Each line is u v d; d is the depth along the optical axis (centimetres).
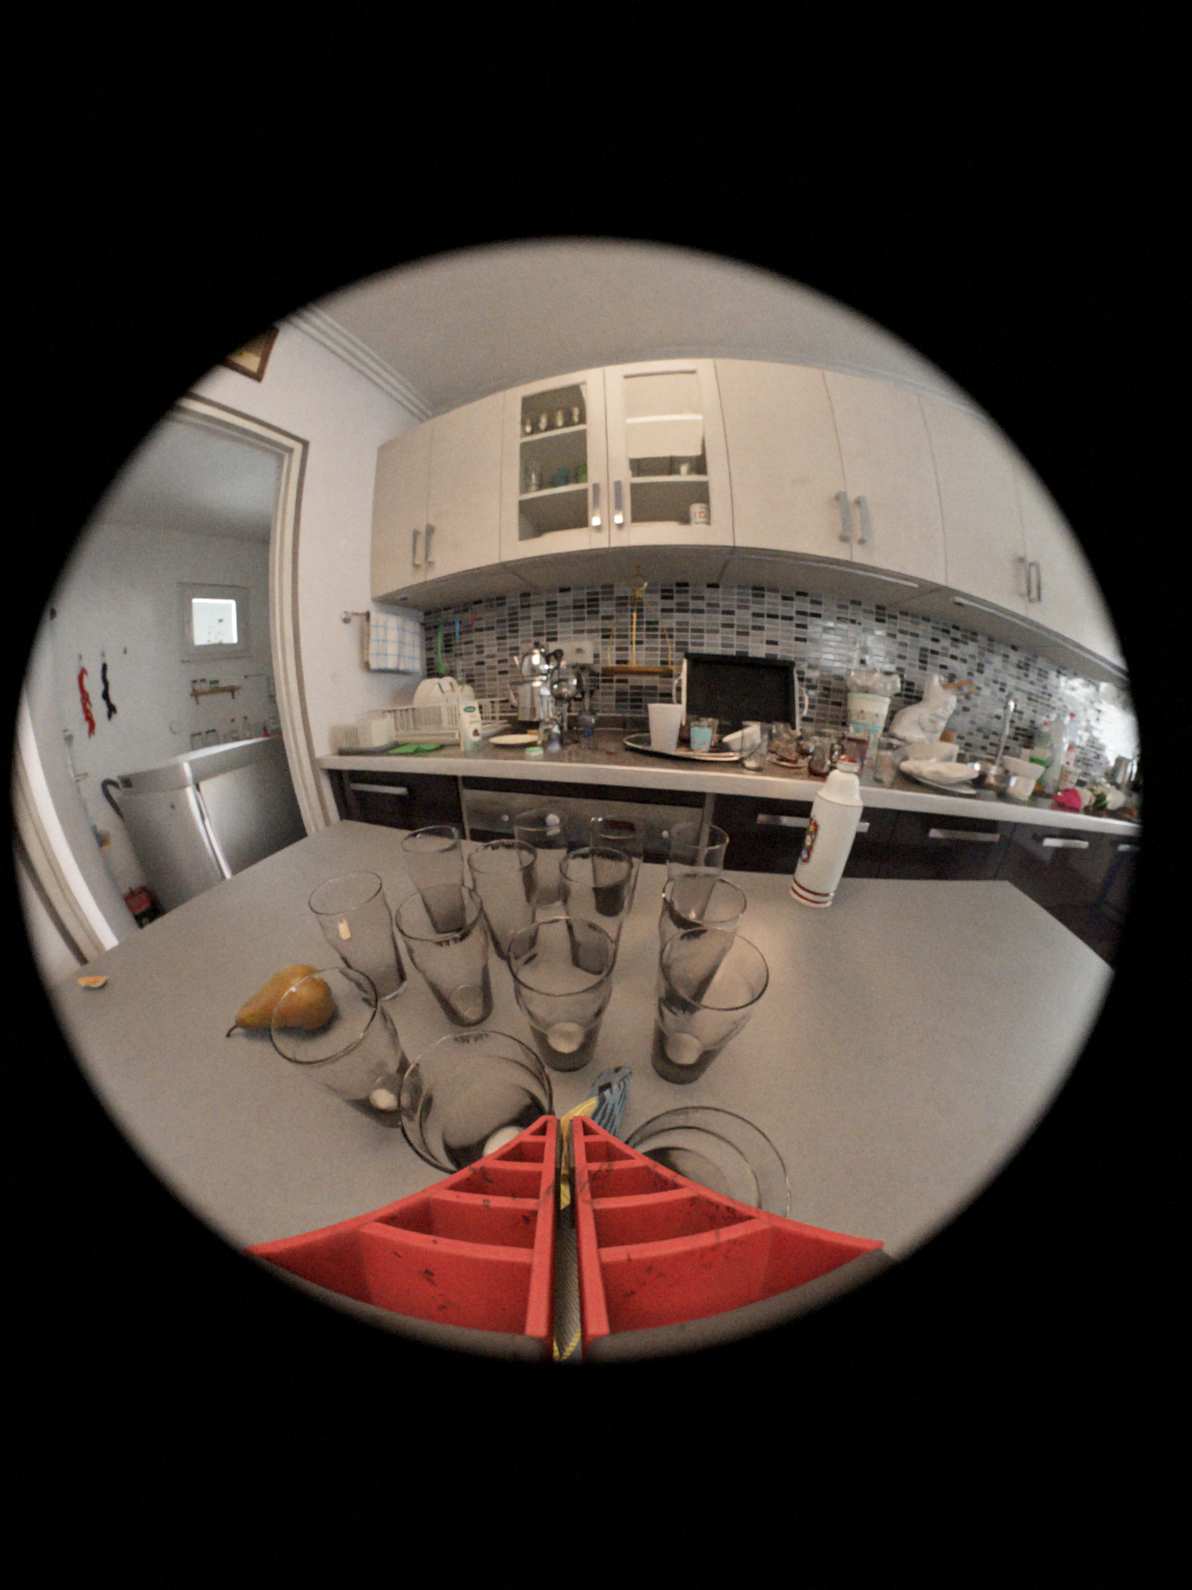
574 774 67.5
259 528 131.6
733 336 44.3
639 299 35.4
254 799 103.1
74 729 59.7
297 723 81.6
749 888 52.2
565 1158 5.1
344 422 57.6
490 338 51.5
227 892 45.0
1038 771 38.2
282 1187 9.7
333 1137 15.3
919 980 26.7
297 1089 18.2
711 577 92.7
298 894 48.2
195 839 74.2
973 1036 16.7
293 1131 14.4
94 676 66.4
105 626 64.9
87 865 31.7
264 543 152.1
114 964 20.0
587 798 72.7
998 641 63.1
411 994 32.3
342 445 62.1
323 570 76.9
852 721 88.0
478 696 136.9
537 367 69.1
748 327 38.4
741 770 62.9
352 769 86.4
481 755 78.7
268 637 185.1
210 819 79.9
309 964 33.8
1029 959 20.7
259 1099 15.7
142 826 66.8
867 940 35.9
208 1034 19.3
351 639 96.0
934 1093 13.9
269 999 21.9
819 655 94.7
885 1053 20.1
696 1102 20.9
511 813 79.2
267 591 171.7
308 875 54.6
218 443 50.4
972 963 25.4
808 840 45.1
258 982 28.6
